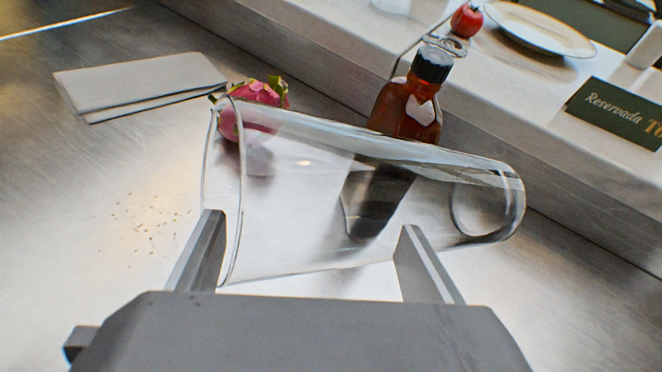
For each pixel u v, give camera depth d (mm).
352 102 581
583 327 405
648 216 453
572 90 523
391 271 394
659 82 649
